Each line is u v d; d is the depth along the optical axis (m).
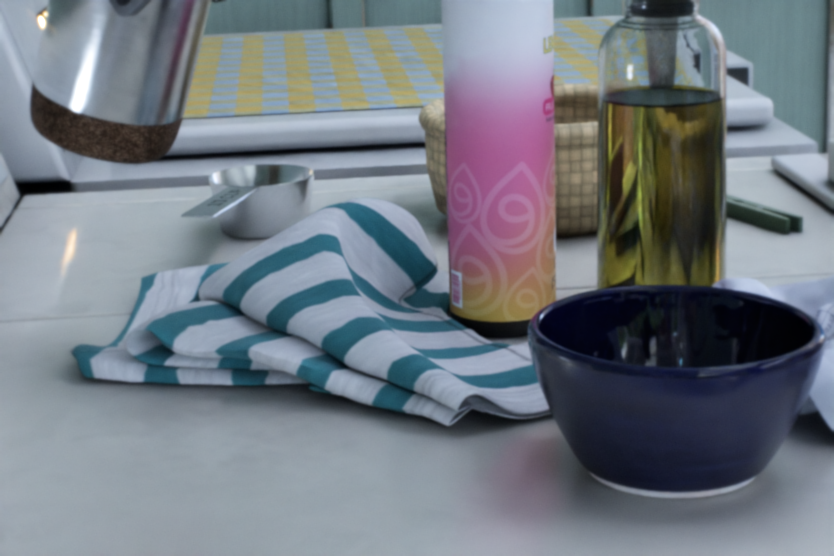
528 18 0.790
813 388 0.678
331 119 1.296
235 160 1.281
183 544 0.609
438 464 0.674
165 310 0.886
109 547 0.609
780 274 0.925
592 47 1.615
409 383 0.718
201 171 1.246
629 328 0.698
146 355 0.785
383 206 0.872
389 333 0.744
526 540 0.602
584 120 1.129
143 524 0.628
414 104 1.338
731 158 1.224
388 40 1.717
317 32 1.799
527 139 0.805
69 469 0.683
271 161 1.273
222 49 1.696
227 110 1.342
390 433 0.710
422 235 0.879
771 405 0.610
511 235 0.814
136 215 1.116
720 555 0.584
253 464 0.681
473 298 0.827
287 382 0.769
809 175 1.114
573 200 1.001
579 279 0.928
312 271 0.801
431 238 1.028
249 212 1.033
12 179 1.181
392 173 1.244
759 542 0.593
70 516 0.637
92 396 0.769
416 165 1.244
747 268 0.938
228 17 1.969
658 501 0.631
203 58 1.638
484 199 0.811
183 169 1.256
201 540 0.612
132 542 0.612
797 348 0.657
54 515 0.639
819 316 0.758
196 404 0.753
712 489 0.629
